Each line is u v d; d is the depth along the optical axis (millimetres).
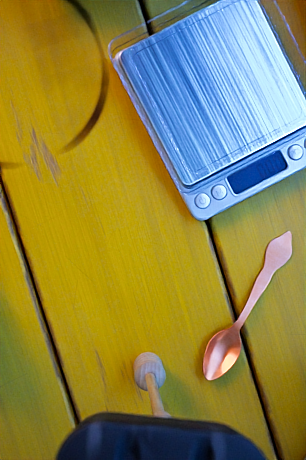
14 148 391
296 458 408
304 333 405
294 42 398
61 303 396
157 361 382
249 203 400
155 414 295
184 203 398
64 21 390
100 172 395
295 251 403
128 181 396
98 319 398
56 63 391
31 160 392
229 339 401
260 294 399
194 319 401
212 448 122
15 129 391
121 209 396
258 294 398
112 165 395
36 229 394
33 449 398
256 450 122
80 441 122
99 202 395
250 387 404
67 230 395
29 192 393
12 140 391
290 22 398
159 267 399
